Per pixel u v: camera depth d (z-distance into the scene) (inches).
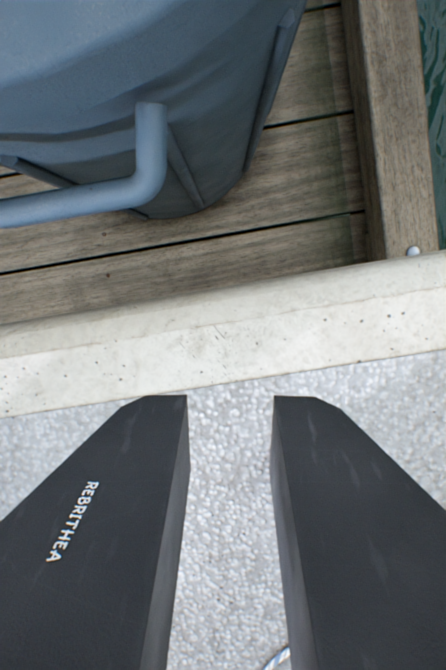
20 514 2.73
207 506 11.10
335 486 2.94
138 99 9.36
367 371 10.40
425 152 26.78
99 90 7.03
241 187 32.07
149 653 2.17
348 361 10.42
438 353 10.28
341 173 31.73
